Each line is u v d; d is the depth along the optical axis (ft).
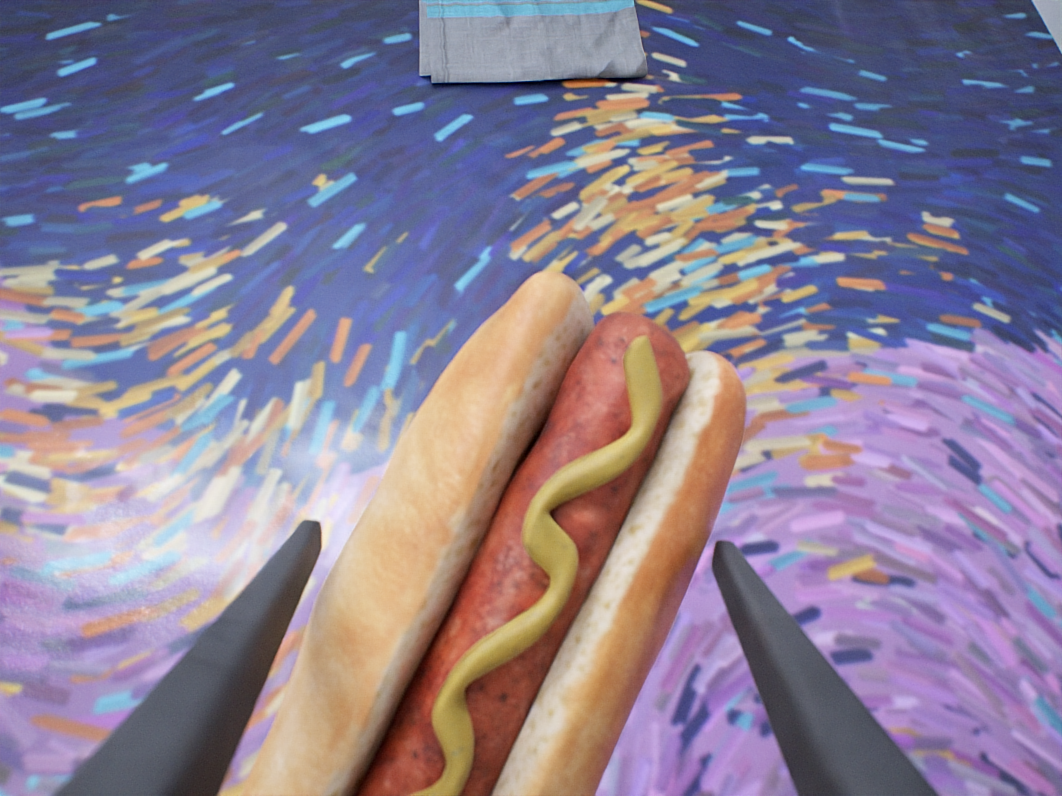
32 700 1.166
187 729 0.321
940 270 1.614
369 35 1.791
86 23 1.751
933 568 1.343
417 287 1.514
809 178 1.696
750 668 0.438
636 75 1.770
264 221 1.556
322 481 1.338
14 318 1.430
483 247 1.564
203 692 0.342
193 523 1.293
